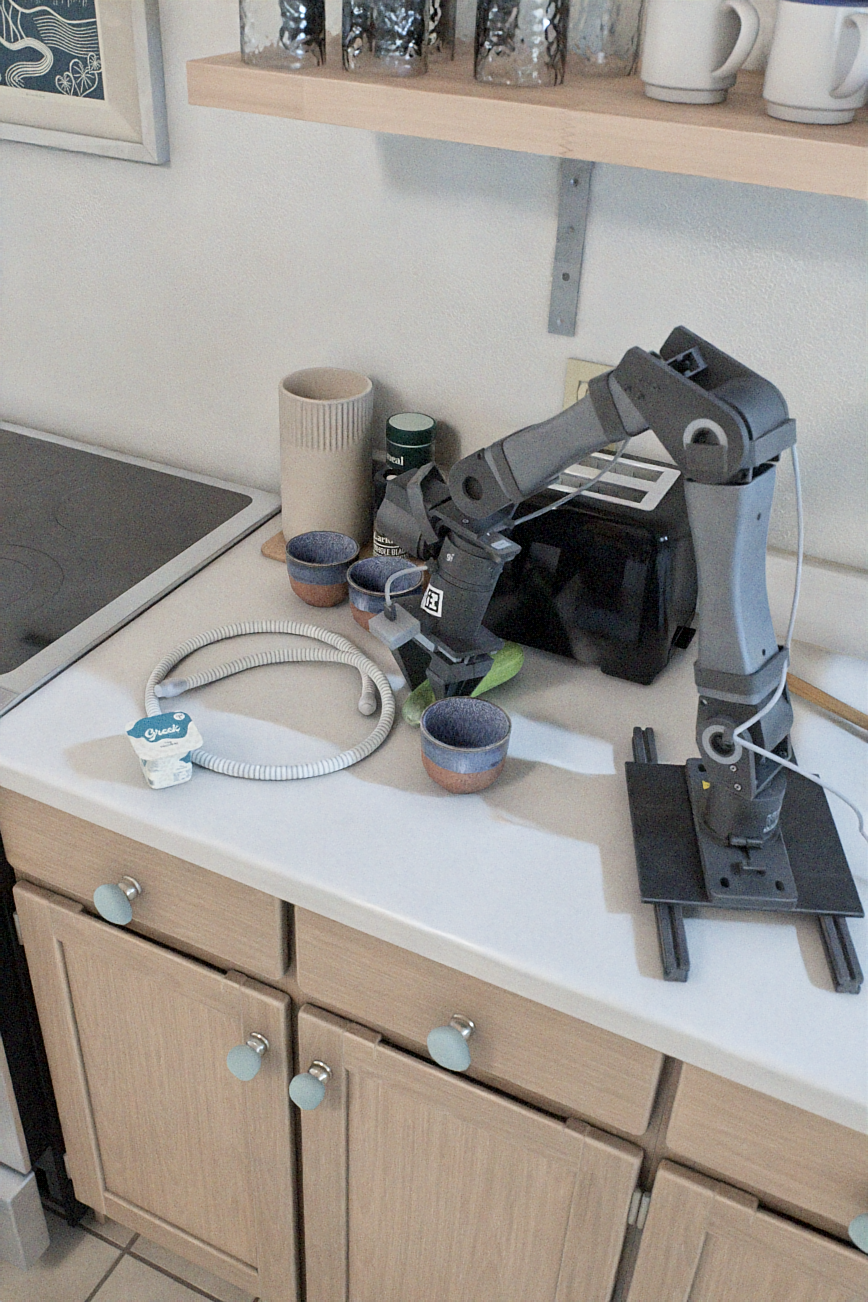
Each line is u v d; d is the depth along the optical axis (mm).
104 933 1311
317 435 1461
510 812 1169
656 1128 1095
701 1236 1109
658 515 1273
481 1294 1340
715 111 989
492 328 1449
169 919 1242
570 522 1293
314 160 1446
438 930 1041
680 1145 1060
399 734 1264
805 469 1362
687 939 1041
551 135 985
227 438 1711
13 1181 1585
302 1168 1404
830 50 921
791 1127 989
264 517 1636
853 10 906
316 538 1485
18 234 1701
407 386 1540
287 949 1199
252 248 1543
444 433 1549
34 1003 1486
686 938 1016
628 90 1060
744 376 963
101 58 1485
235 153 1489
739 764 1034
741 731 1019
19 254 1718
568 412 1010
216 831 1130
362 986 1153
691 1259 1131
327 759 1203
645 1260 1163
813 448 1347
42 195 1650
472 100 1000
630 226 1318
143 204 1584
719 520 961
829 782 1226
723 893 1037
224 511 1640
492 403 1498
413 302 1479
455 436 1544
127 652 1370
